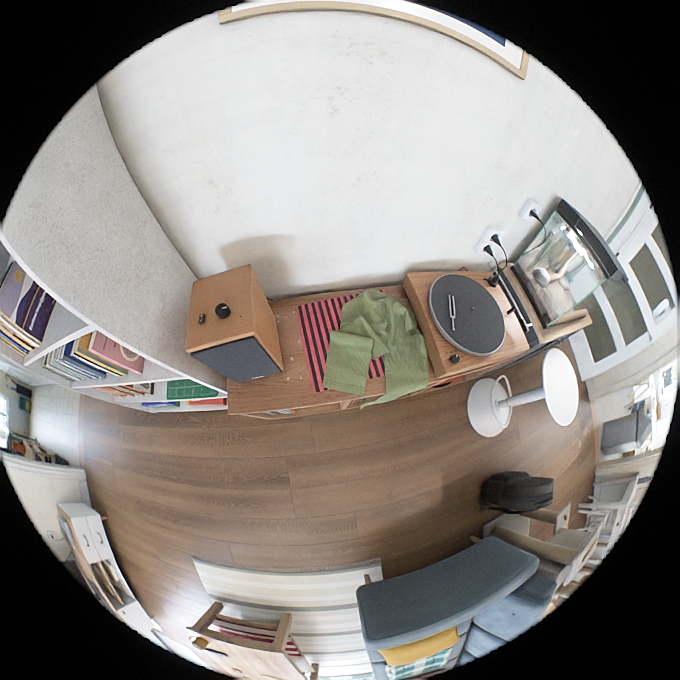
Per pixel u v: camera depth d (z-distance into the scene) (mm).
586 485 578
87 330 188
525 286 571
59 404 925
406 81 147
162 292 365
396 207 448
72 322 186
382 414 1096
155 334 336
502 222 472
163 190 272
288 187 367
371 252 596
